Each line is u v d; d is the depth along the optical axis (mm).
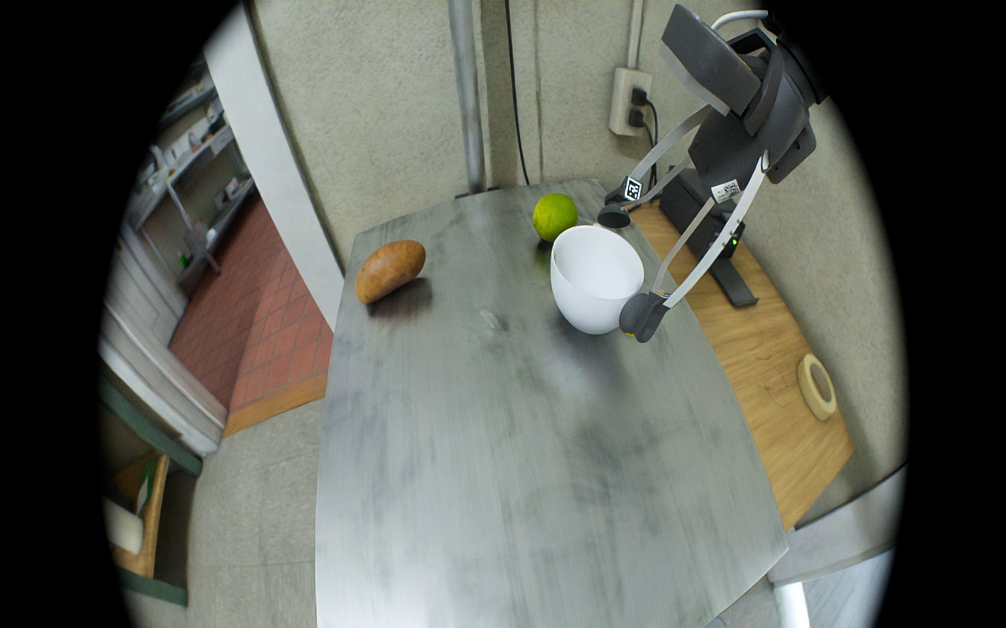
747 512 208
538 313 322
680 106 433
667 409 262
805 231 345
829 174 234
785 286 446
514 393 280
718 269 458
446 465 254
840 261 271
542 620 197
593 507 230
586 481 240
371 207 510
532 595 205
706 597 185
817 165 256
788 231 395
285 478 801
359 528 233
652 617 187
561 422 264
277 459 832
